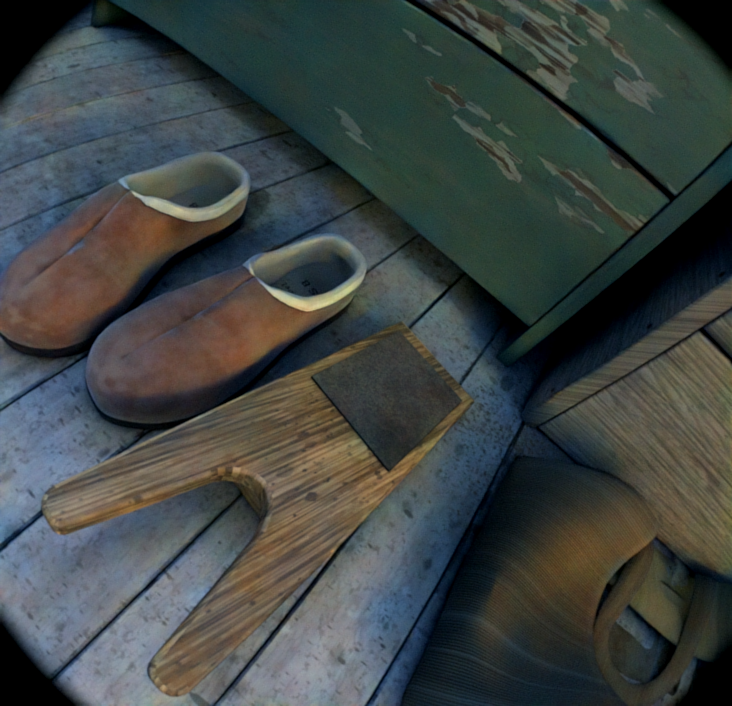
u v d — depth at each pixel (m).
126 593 0.234
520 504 0.329
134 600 0.235
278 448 0.266
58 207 0.357
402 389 0.358
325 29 0.369
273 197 0.480
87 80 0.470
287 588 0.216
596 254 0.351
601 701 0.233
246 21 0.408
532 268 0.395
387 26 0.337
